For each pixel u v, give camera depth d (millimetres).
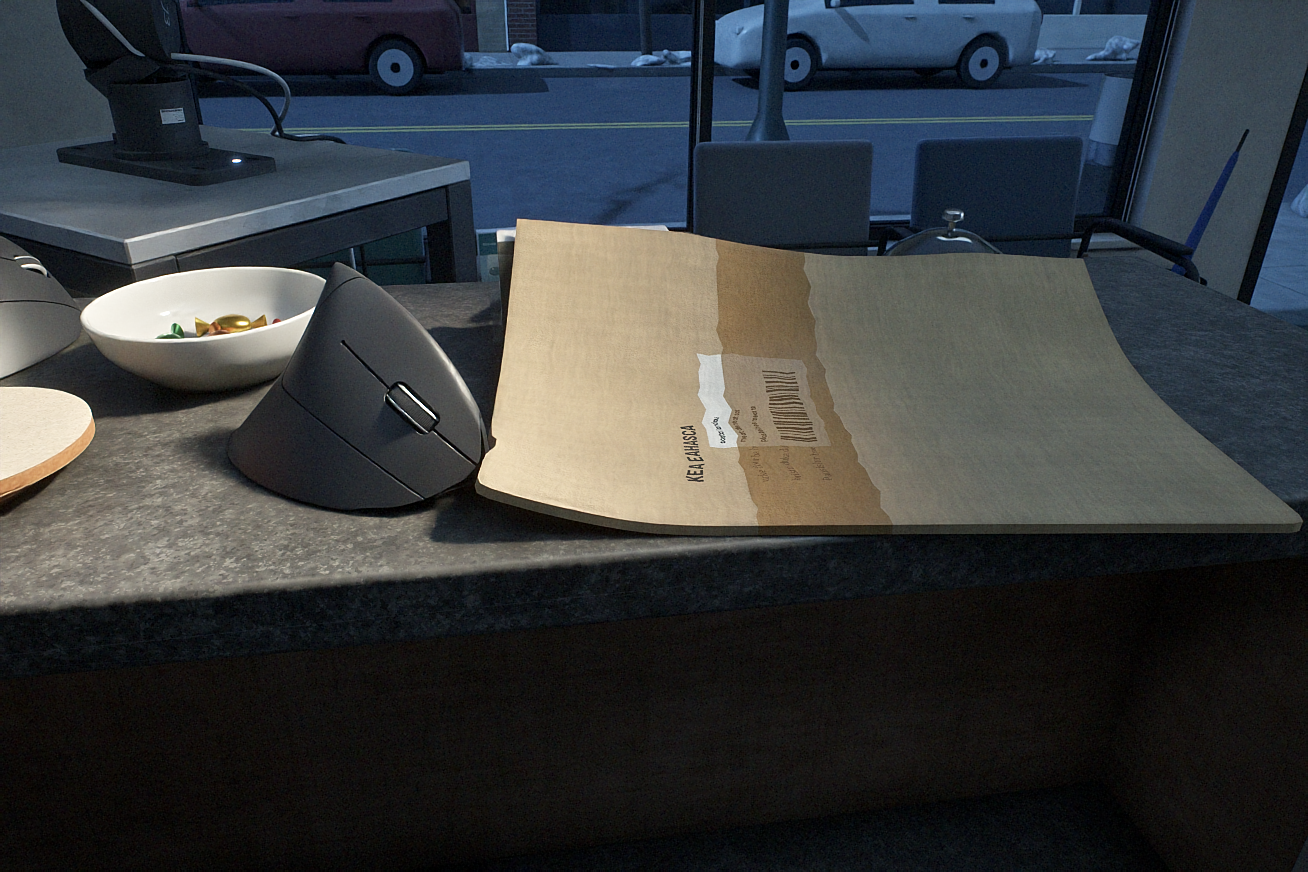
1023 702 612
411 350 342
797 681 572
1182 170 2667
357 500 337
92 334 406
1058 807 636
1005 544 342
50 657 299
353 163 782
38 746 504
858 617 557
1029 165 2477
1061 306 473
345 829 566
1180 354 486
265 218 639
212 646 307
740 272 472
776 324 457
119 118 724
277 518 336
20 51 2087
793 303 466
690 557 322
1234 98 2596
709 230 2395
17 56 2090
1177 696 575
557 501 323
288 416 352
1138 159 2695
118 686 496
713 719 574
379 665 517
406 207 750
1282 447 392
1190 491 350
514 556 315
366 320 349
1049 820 626
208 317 485
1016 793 646
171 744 518
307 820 558
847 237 2452
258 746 528
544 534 328
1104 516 333
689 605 331
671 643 543
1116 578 576
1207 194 2713
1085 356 451
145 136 727
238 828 552
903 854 601
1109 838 613
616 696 554
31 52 2091
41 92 2128
